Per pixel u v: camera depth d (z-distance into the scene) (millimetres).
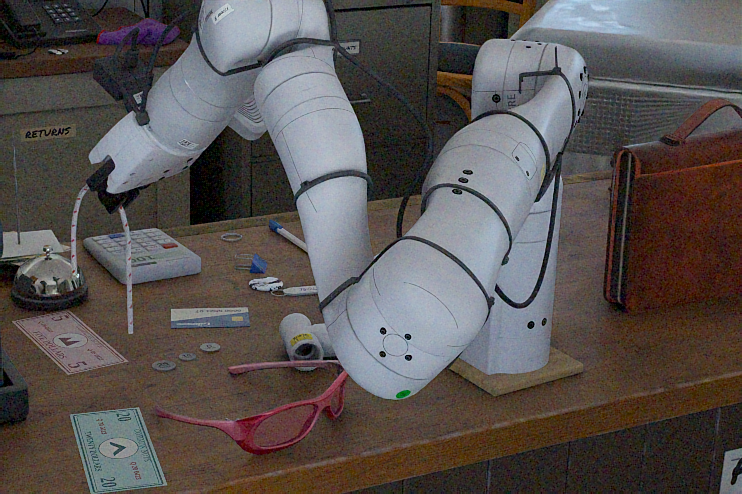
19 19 2923
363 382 1096
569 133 1408
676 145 1653
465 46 4989
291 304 1692
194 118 1338
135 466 1326
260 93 1206
